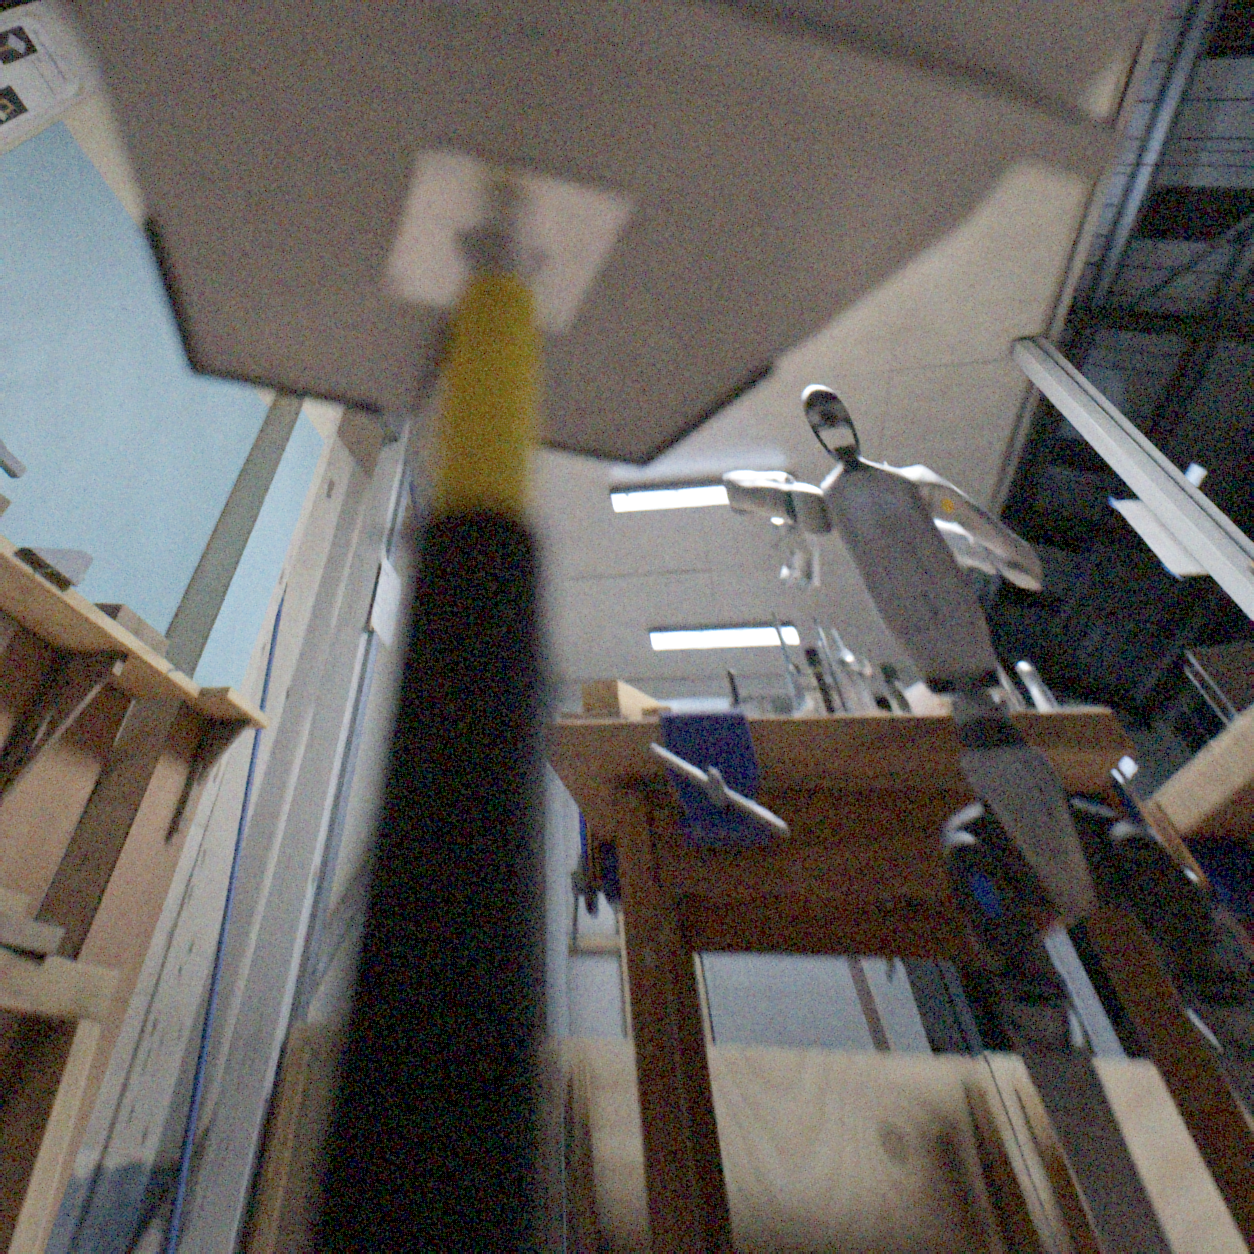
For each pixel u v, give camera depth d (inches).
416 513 112.74
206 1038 49.68
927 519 38.87
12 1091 33.28
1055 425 319.59
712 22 7.64
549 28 9.13
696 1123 40.65
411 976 3.64
